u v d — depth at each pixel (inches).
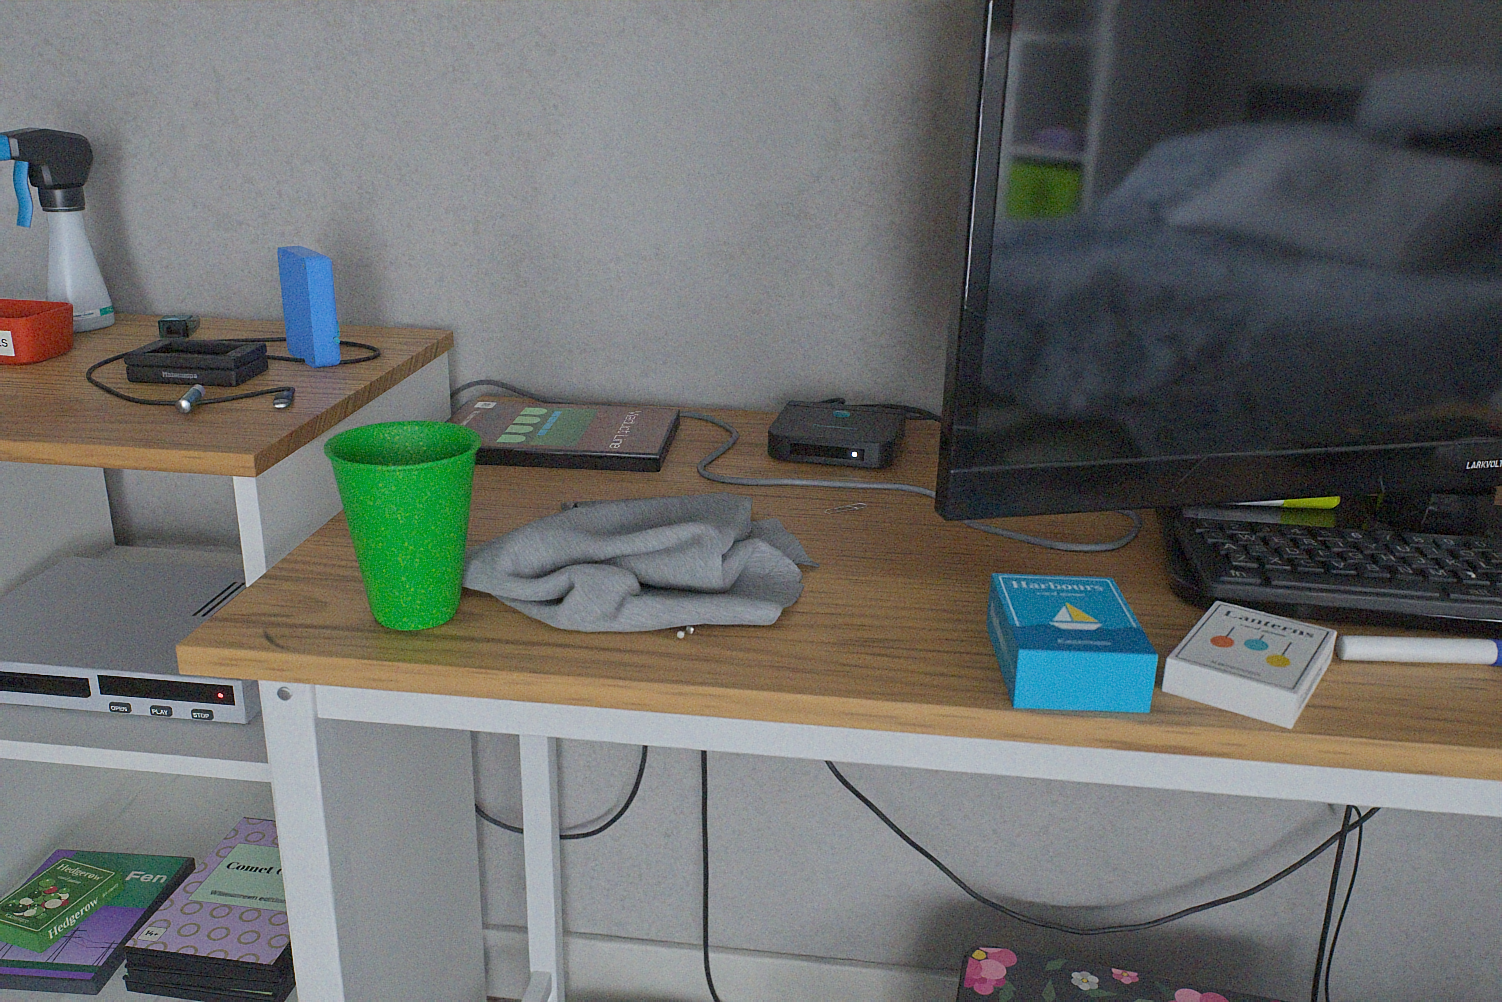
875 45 42.90
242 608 29.19
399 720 28.51
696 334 47.08
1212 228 28.06
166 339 40.00
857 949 55.68
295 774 29.12
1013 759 26.98
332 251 47.68
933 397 46.82
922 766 27.30
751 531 34.18
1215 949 53.47
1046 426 28.82
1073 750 26.73
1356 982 53.20
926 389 46.75
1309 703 26.11
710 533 30.26
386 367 40.92
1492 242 29.84
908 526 35.14
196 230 48.04
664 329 47.16
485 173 45.98
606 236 46.23
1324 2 26.84
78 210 43.62
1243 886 52.26
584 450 39.11
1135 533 34.58
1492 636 29.34
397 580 27.54
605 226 46.11
